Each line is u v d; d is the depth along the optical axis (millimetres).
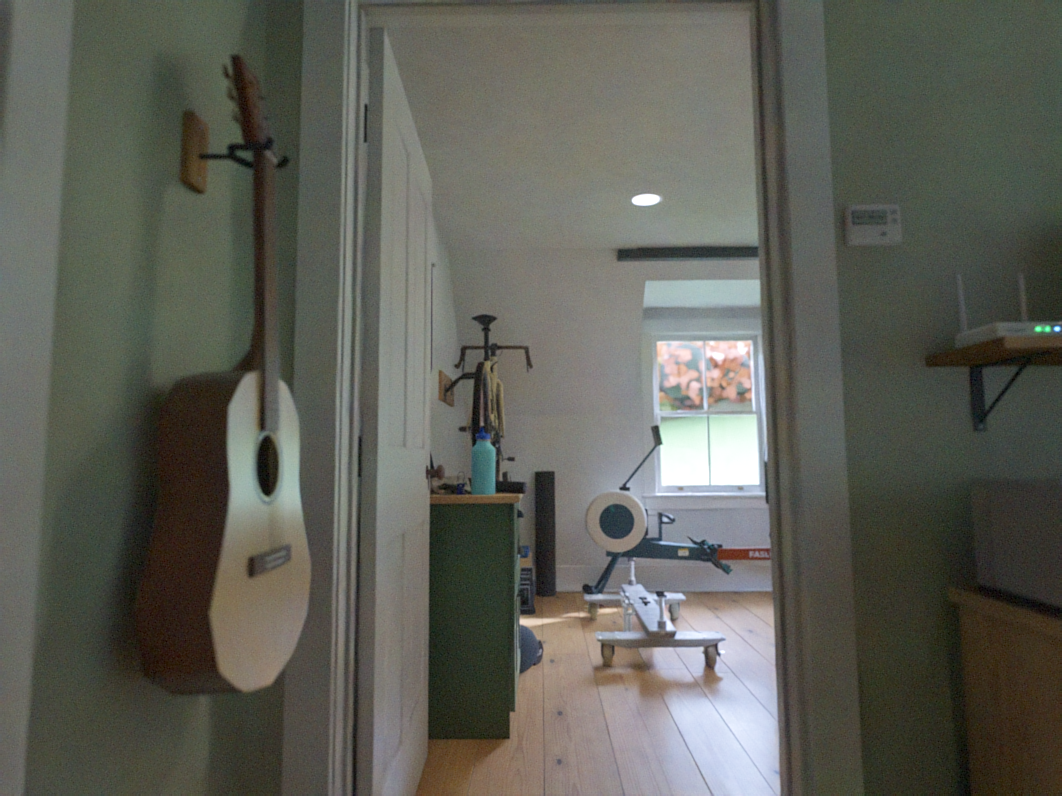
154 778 993
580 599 4732
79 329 839
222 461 926
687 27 2075
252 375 1015
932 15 1415
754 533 5045
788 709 1330
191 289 1110
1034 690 1065
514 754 2259
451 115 2596
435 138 2781
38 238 746
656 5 1482
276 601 1066
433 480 2761
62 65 786
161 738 1012
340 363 1349
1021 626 1093
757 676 3044
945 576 1302
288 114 1406
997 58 1404
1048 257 1362
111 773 894
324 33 1403
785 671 1337
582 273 4360
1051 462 1322
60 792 799
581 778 2086
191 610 856
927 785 1265
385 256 1556
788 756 1321
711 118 2633
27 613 726
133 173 953
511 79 2352
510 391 4992
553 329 4639
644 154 2941
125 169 935
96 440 869
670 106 2541
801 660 1290
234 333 1265
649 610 3492
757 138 1461
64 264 813
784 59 1388
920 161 1384
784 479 1343
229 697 1234
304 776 1259
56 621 795
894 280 1360
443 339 4025
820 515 1297
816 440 1311
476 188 3298
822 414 1316
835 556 1289
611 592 4970
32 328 736
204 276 1153
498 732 2383
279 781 1277
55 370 797
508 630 2417
